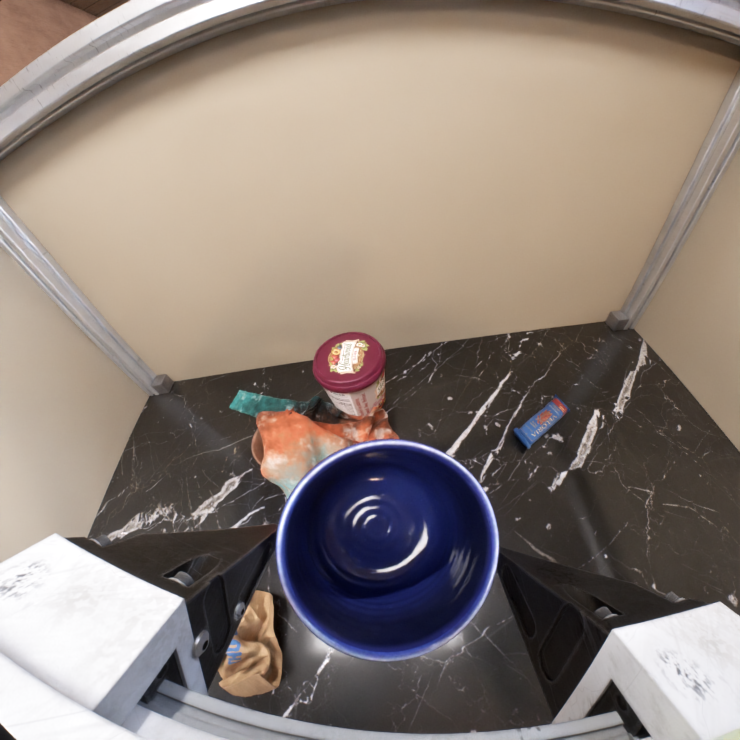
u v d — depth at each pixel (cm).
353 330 50.7
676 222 31.8
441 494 13.0
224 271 38.4
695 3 10.7
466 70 20.7
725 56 14.6
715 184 24.2
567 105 22.5
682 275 34.9
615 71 18.6
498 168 29.8
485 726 14.8
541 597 5.7
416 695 17.7
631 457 31.6
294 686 18.8
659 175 27.6
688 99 19.1
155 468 40.7
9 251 23.2
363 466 14.3
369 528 13.9
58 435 30.3
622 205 32.2
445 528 12.9
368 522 14.0
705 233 28.5
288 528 8.2
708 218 27.3
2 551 18.3
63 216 25.1
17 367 25.0
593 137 25.1
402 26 17.3
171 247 33.4
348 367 38.0
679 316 37.2
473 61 19.9
